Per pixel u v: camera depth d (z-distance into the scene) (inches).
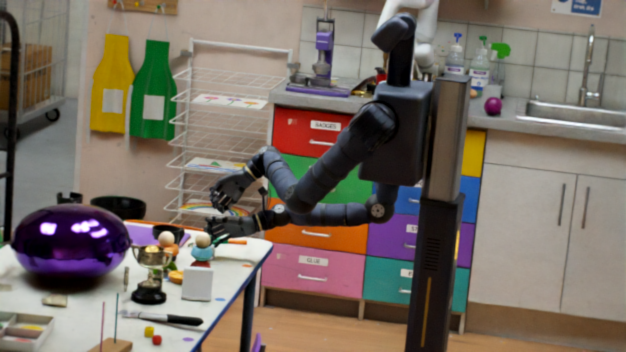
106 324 147.34
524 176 221.17
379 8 242.77
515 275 224.51
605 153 218.39
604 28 237.20
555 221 221.75
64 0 357.82
